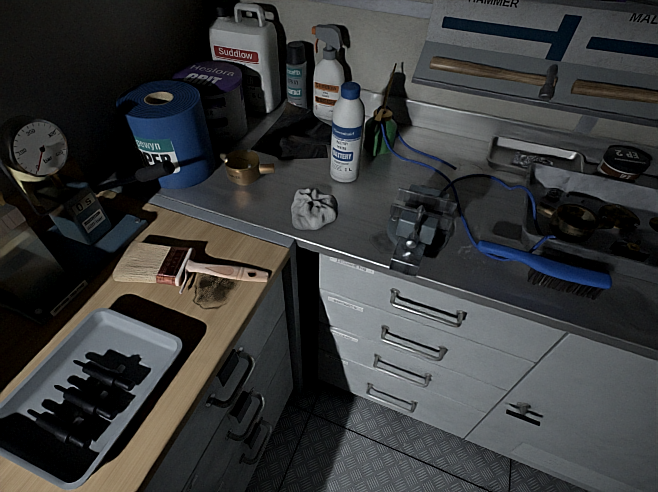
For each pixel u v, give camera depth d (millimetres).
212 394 769
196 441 773
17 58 797
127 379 648
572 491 1362
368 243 895
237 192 1007
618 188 981
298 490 1341
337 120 914
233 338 728
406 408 1310
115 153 1087
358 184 1040
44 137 703
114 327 733
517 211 980
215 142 1137
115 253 844
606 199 1004
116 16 972
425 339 1037
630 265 814
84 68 933
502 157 1135
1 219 644
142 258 819
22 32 793
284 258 864
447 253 880
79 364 668
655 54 905
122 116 884
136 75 1077
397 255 759
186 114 892
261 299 805
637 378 834
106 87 1001
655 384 827
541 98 949
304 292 1897
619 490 1200
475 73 993
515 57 1003
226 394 849
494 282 827
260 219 941
